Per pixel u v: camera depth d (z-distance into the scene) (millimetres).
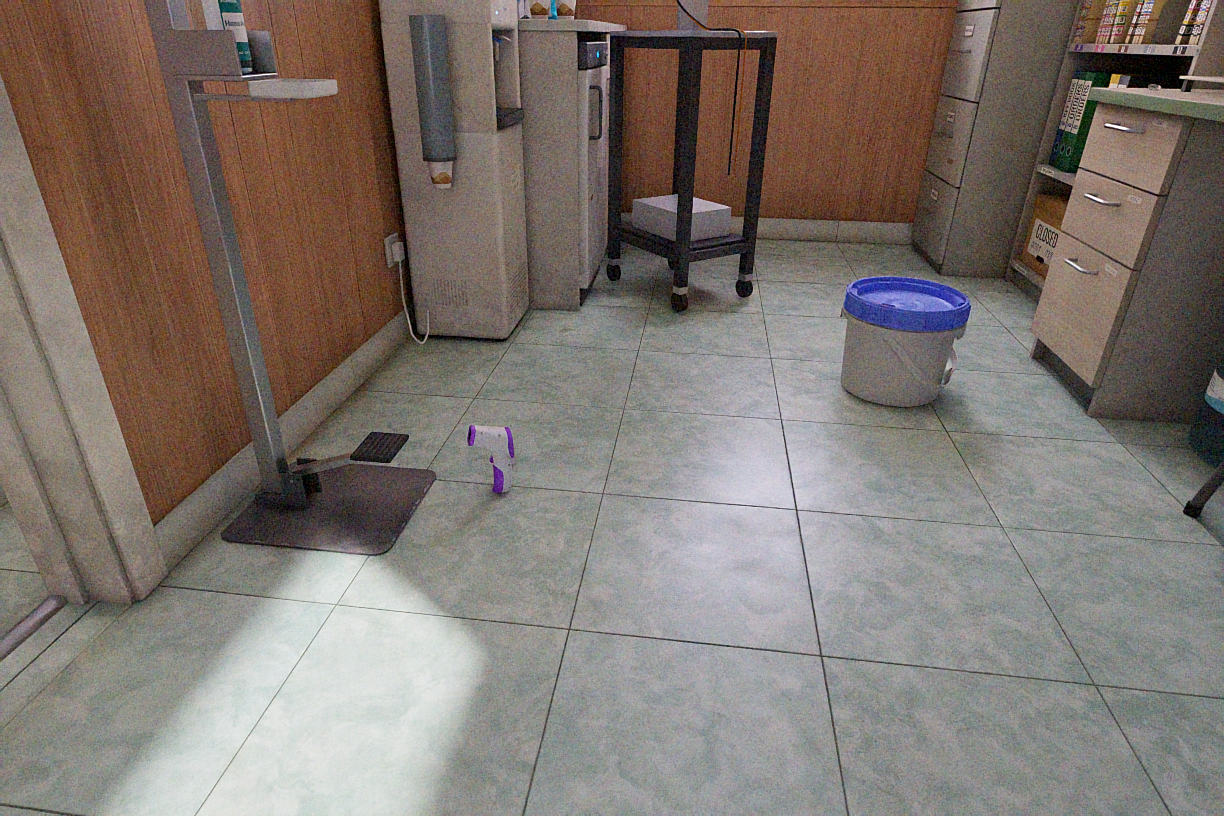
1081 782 947
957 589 1278
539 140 2310
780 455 1683
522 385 2008
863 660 1132
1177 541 1407
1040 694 1074
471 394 1955
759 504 1505
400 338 2245
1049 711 1047
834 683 1089
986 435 1777
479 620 1202
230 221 1252
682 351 2236
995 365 2161
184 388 1306
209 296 1355
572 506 1493
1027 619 1213
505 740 996
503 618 1204
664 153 3385
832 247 3368
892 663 1127
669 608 1229
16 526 1416
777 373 2095
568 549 1368
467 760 968
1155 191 1627
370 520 1434
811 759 974
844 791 934
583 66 2224
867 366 1901
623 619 1205
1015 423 1834
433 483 1566
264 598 1242
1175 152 1574
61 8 1008
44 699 1050
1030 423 1835
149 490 1238
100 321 1111
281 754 973
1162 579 1306
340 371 1877
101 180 1095
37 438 1087
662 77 3240
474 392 1966
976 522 1456
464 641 1158
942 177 2977
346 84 1809
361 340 1985
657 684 1084
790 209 3423
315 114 1674
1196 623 1208
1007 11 2541
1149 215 1643
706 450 1700
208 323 1358
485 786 934
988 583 1293
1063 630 1193
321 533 1396
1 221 939
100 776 942
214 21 1067
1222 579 1308
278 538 1381
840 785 940
